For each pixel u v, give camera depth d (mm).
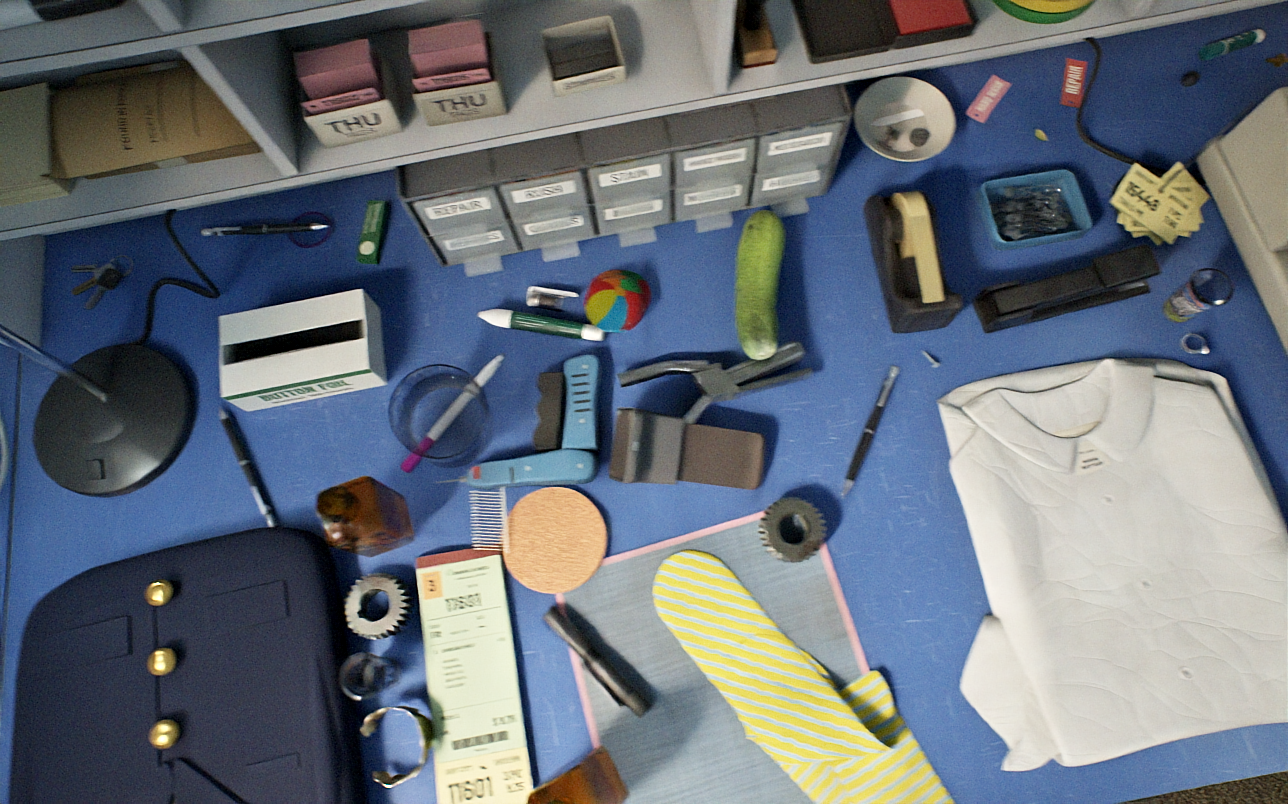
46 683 704
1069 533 737
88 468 785
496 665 726
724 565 751
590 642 735
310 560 732
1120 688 684
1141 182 831
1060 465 754
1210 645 693
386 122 660
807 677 713
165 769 673
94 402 791
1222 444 745
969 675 713
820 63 681
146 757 682
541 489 778
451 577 751
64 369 743
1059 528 739
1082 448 763
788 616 736
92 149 643
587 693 722
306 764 676
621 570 754
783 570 749
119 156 646
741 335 774
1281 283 777
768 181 814
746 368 787
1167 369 792
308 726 685
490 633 735
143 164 667
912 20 677
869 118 885
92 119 647
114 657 706
